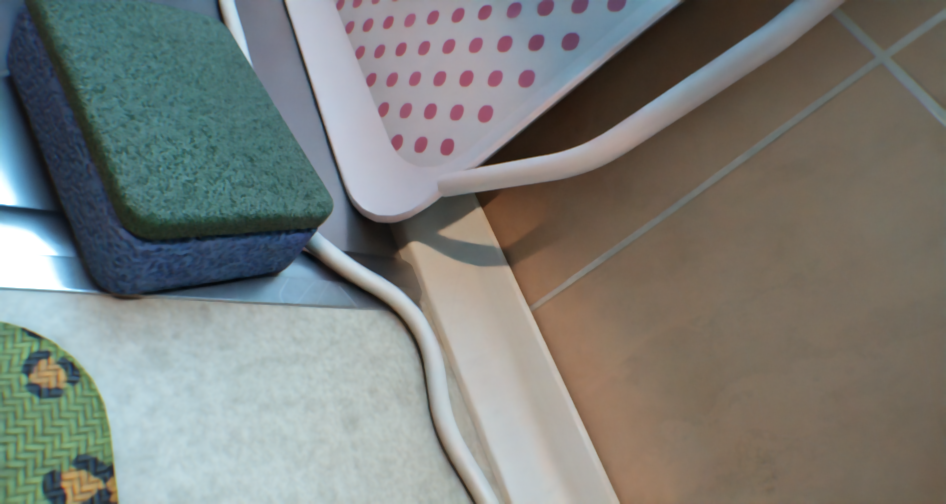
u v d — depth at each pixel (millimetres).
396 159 247
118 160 124
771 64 173
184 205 130
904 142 147
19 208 136
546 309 221
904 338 142
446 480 180
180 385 138
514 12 221
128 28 156
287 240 164
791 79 169
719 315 177
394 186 240
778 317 165
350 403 173
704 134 186
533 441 205
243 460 138
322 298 189
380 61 266
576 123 221
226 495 130
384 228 244
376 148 252
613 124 210
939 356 137
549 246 224
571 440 201
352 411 171
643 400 191
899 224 146
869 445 145
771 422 162
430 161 235
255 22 268
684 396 181
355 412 172
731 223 177
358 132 258
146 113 140
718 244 180
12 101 153
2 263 122
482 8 232
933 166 142
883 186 149
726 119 182
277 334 169
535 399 211
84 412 116
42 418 109
